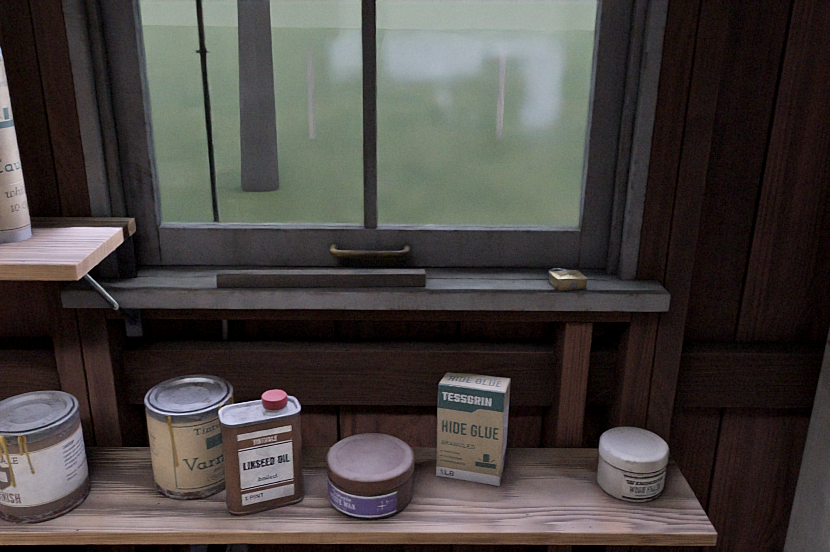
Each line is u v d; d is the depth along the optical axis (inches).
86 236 35.82
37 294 44.79
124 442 44.44
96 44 37.33
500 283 40.17
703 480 49.50
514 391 45.14
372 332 45.72
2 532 36.58
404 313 41.48
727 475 49.38
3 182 33.89
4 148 33.59
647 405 43.73
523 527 37.20
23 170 42.34
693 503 39.17
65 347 41.95
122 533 36.64
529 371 44.71
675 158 38.79
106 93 38.15
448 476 40.93
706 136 38.42
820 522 42.61
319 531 36.77
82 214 39.47
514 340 45.78
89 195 39.13
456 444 40.10
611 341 45.63
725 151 42.32
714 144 42.18
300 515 37.87
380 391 45.05
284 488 38.18
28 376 44.48
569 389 43.18
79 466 38.21
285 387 44.90
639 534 36.96
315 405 47.46
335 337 46.22
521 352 44.33
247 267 42.13
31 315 45.23
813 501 43.32
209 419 37.95
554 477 41.12
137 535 36.68
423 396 45.19
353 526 37.12
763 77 41.00
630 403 43.50
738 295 45.20
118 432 43.79
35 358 44.10
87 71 37.09
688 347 45.14
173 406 38.35
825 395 42.12
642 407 43.59
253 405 38.05
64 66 37.00
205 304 38.86
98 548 46.44
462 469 40.53
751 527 50.75
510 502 39.03
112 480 40.49
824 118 41.77
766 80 41.06
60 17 36.26
